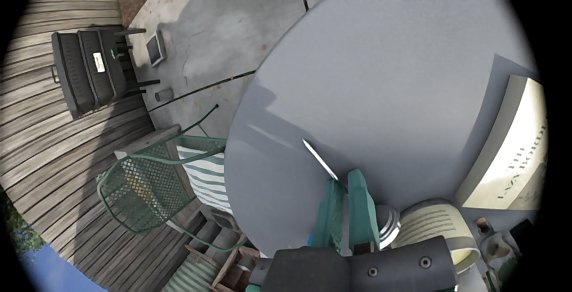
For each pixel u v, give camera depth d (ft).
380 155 0.384
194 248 5.342
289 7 1.969
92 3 2.238
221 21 2.441
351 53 0.304
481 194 0.222
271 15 2.125
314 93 0.384
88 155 2.915
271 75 0.403
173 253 5.137
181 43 2.972
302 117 0.427
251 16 2.234
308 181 0.524
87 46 1.845
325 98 0.378
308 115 0.418
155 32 2.908
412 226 0.347
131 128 4.279
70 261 1.734
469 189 0.253
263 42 2.402
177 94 3.760
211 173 1.808
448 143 0.278
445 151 0.290
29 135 1.358
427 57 0.229
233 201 0.775
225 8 2.288
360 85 0.329
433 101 0.263
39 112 1.586
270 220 0.732
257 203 0.699
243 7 2.189
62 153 2.200
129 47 3.530
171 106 4.085
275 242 0.841
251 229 0.863
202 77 3.204
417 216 0.353
